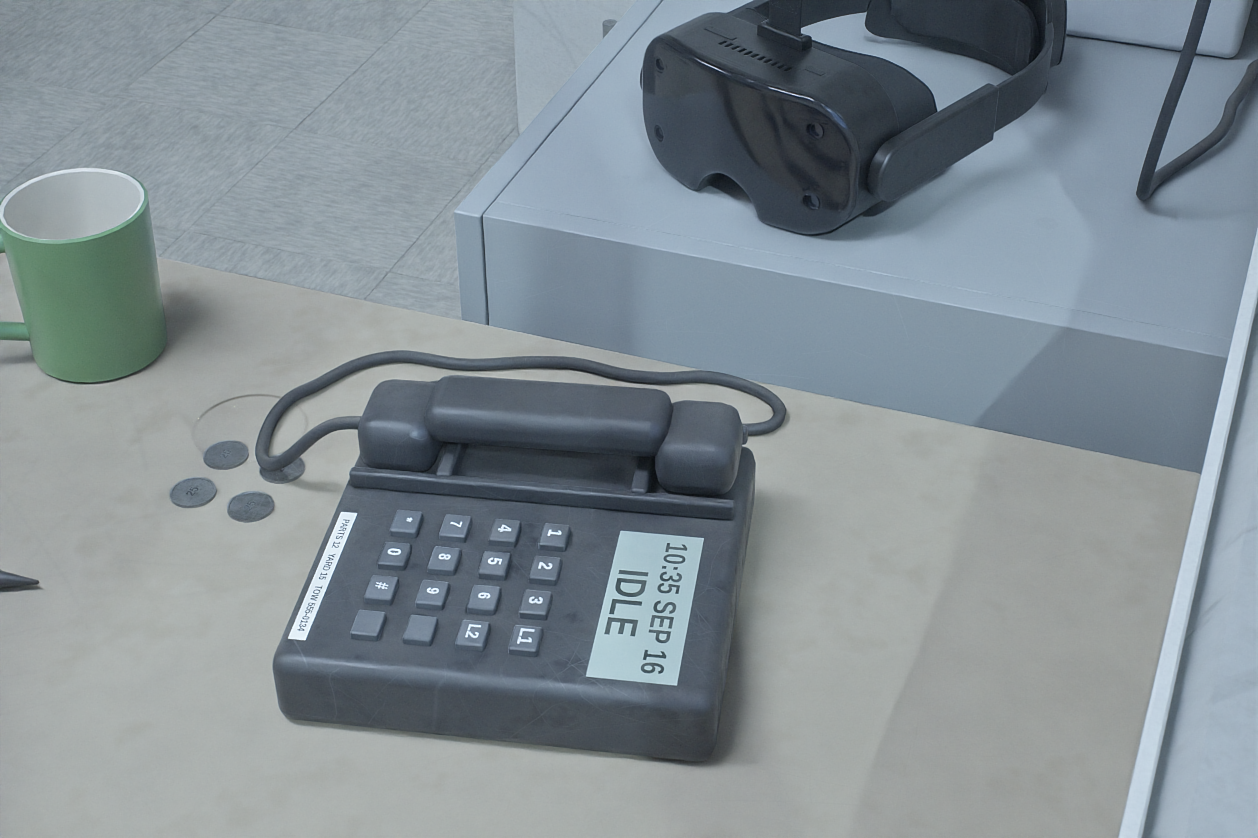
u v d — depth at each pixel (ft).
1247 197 3.889
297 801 2.807
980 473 3.402
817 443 3.473
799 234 3.789
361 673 2.844
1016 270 3.680
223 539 3.273
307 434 3.272
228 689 2.990
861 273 3.675
